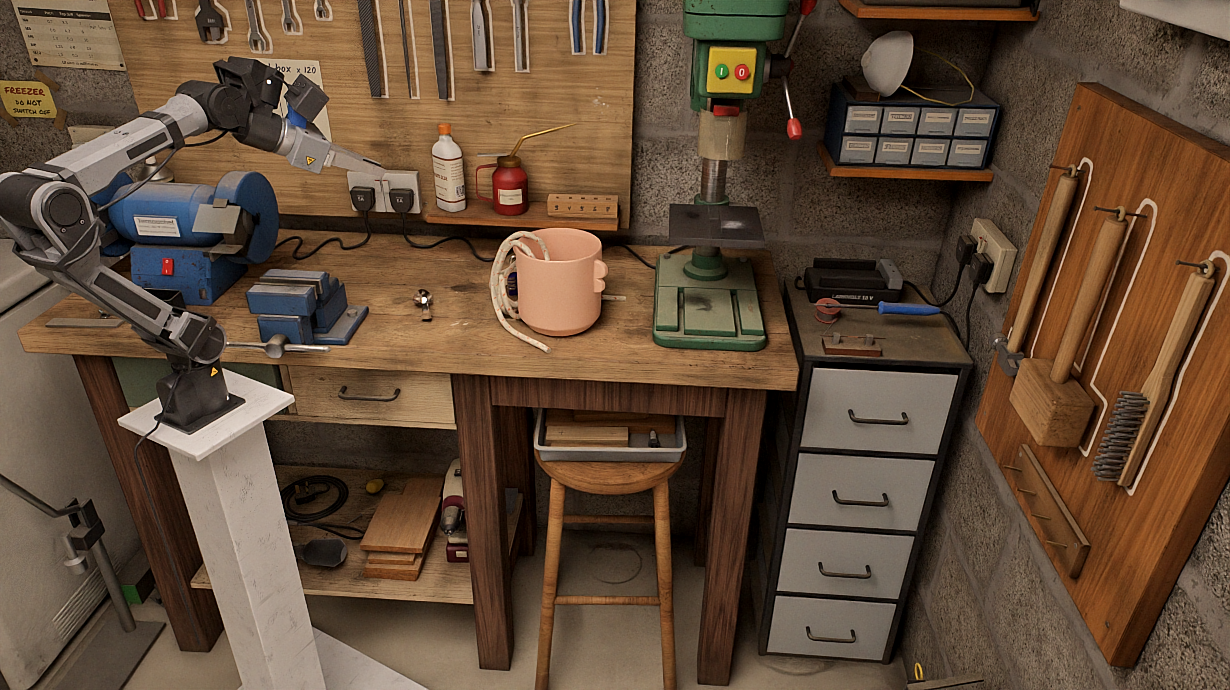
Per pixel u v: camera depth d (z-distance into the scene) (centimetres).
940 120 148.6
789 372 136.2
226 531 130.1
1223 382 85.1
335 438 216.5
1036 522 123.1
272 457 221.0
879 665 190.4
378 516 188.3
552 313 139.8
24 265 172.1
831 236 178.6
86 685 181.7
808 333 157.0
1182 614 94.6
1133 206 102.3
